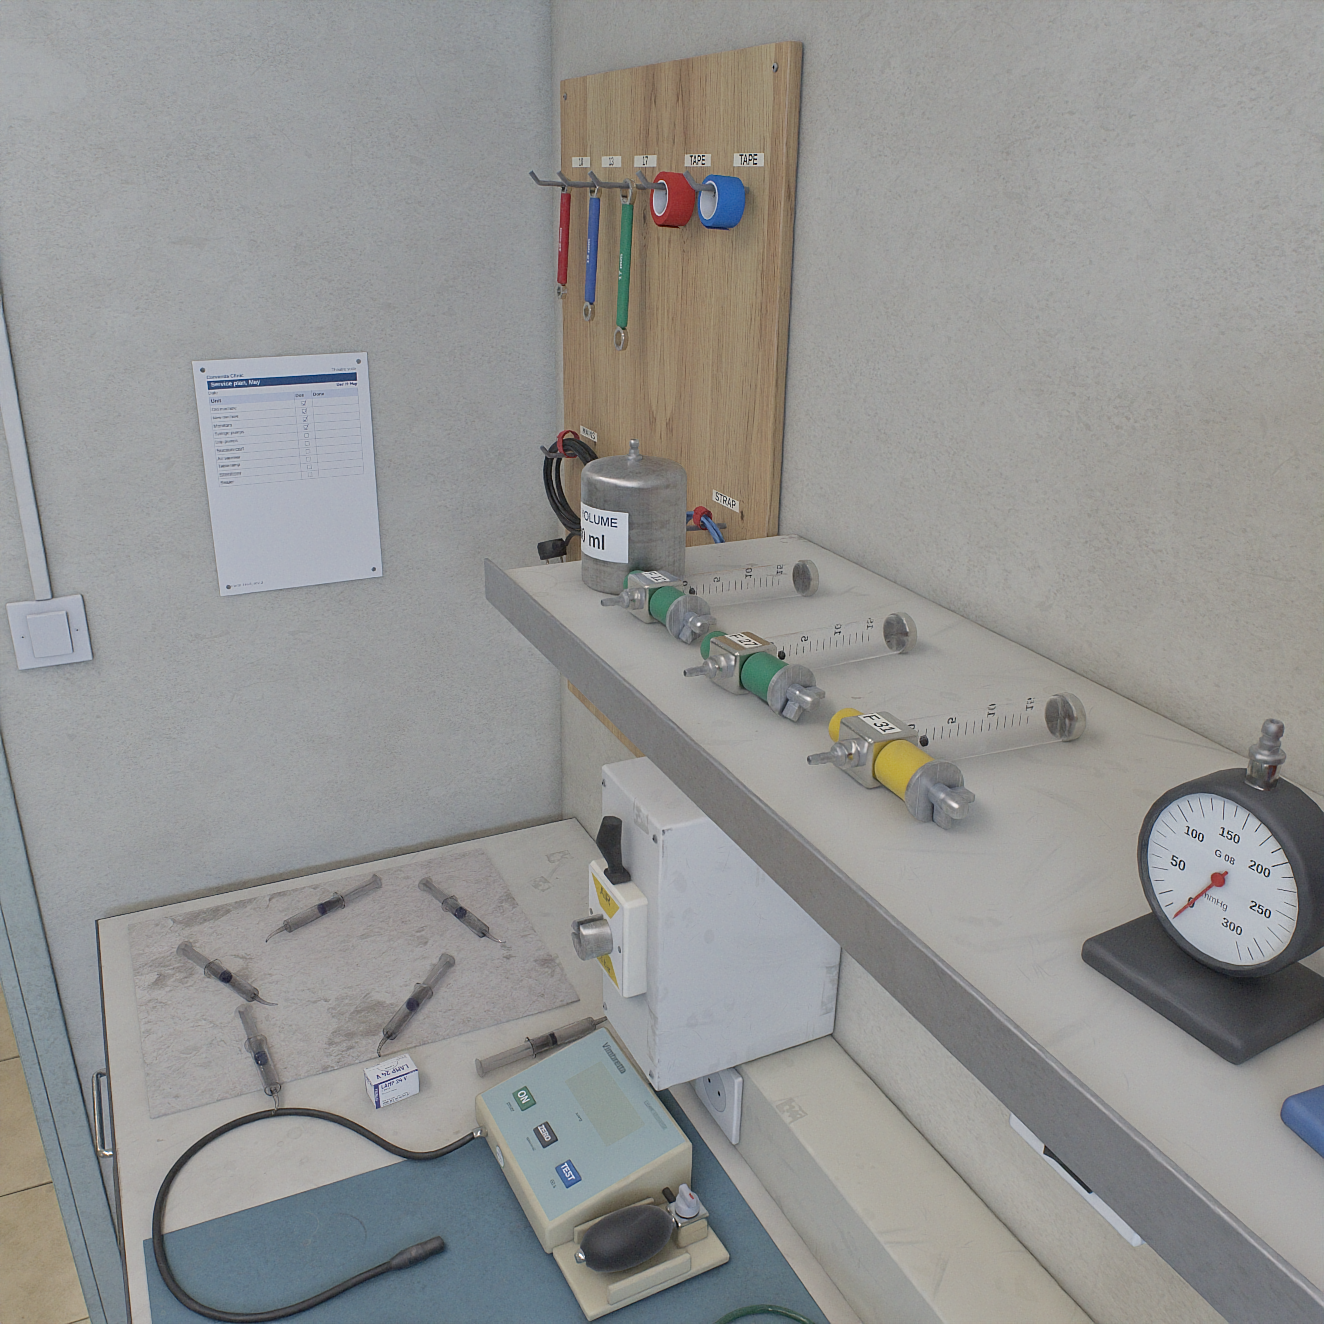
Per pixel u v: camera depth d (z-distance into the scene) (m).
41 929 1.551
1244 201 0.636
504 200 1.502
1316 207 0.598
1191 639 0.716
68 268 1.314
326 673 1.617
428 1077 1.278
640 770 1.093
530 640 0.901
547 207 1.529
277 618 1.561
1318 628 0.636
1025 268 0.794
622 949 1.058
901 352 0.929
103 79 1.265
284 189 1.385
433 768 1.741
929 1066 1.042
